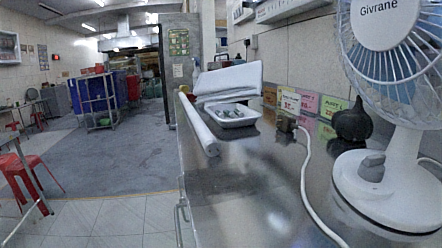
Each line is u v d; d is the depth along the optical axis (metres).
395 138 0.144
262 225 0.144
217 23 2.690
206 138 0.285
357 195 0.139
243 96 0.503
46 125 3.387
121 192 1.334
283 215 0.153
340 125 0.290
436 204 0.091
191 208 0.169
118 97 3.151
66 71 5.115
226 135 0.355
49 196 1.136
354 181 0.148
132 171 1.658
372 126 0.261
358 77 0.362
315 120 0.425
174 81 2.543
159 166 1.764
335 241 0.113
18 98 2.791
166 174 1.627
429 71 0.108
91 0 3.403
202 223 0.150
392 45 0.092
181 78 2.557
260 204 0.171
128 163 1.807
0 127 2.199
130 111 4.197
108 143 2.326
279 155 0.268
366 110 0.340
